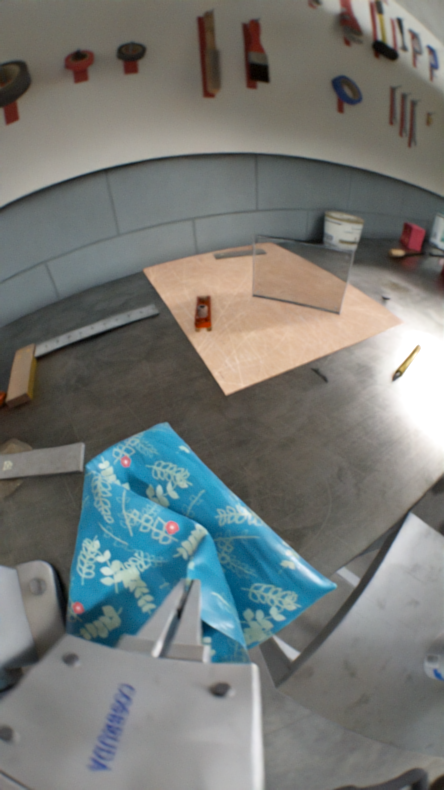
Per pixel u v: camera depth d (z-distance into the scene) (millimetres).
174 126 387
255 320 448
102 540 195
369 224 837
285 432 300
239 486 261
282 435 298
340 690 178
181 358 395
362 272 607
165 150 428
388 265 663
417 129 495
